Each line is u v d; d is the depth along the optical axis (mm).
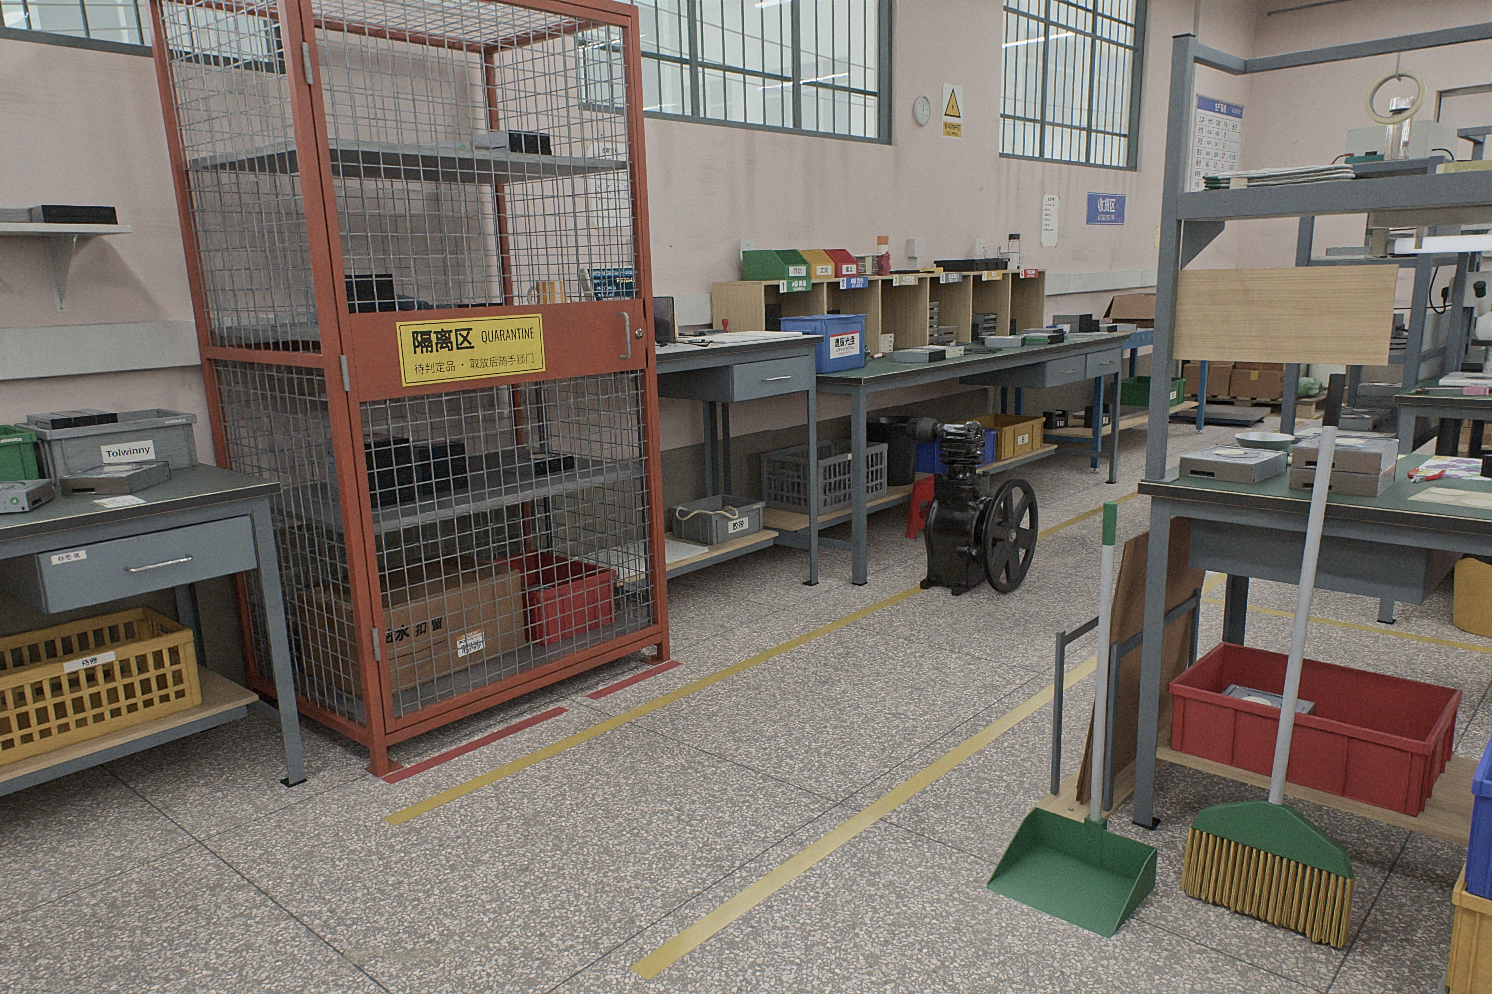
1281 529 2076
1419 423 3918
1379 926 1940
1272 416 7894
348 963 1911
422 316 2532
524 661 3020
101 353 2676
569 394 3854
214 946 1975
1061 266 6643
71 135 2612
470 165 2789
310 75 2256
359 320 2416
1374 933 1921
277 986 1857
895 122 5158
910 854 2203
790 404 4814
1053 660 3240
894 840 2257
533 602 3128
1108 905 2010
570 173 3083
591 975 1856
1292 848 1910
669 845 2262
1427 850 2179
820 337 3854
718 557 3914
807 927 1971
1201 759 2195
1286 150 8619
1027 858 2172
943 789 2469
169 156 2720
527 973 1867
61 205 2428
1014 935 1933
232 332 2751
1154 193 7566
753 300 4111
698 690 3085
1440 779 2094
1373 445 1981
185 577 2317
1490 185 1670
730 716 2900
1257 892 1949
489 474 3145
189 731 2565
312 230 2317
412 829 2361
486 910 2054
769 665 3262
